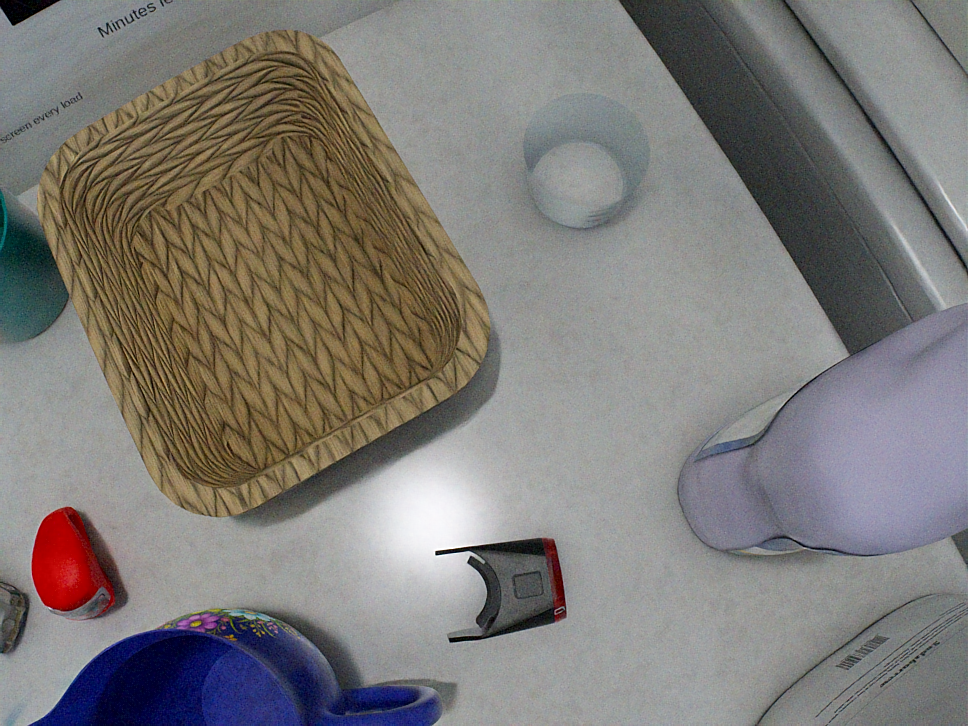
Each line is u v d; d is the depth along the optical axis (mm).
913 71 436
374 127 368
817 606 396
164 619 394
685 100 455
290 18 445
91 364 421
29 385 419
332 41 462
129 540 402
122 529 403
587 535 404
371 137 367
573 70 458
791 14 468
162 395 362
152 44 417
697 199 441
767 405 345
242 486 334
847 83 448
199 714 379
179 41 424
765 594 397
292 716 381
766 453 272
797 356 423
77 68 406
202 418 390
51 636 391
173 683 369
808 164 486
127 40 408
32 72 395
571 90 455
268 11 435
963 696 261
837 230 491
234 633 305
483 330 348
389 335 416
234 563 400
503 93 454
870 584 398
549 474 410
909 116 430
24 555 400
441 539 403
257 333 417
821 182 482
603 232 437
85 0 381
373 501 407
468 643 393
